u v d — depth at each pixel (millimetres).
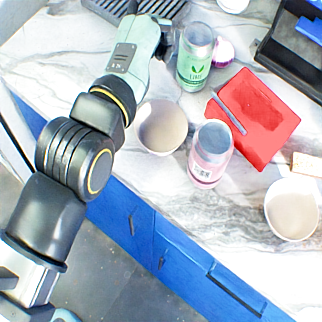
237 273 575
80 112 387
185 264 858
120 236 1183
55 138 353
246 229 586
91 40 730
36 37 728
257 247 574
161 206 594
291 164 631
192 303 1215
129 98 399
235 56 734
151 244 949
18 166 1231
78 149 345
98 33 739
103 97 391
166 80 698
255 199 608
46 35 731
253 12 792
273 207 594
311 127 675
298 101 698
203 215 592
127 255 1446
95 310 1350
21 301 317
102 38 734
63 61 705
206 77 661
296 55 729
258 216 596
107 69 423
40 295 339
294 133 667
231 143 510
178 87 693
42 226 330
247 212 598
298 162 626
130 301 1373
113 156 392
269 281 552
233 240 577
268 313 702
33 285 320
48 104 662
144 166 622
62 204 338
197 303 1150
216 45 686
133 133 647
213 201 603
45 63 701
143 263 1275
